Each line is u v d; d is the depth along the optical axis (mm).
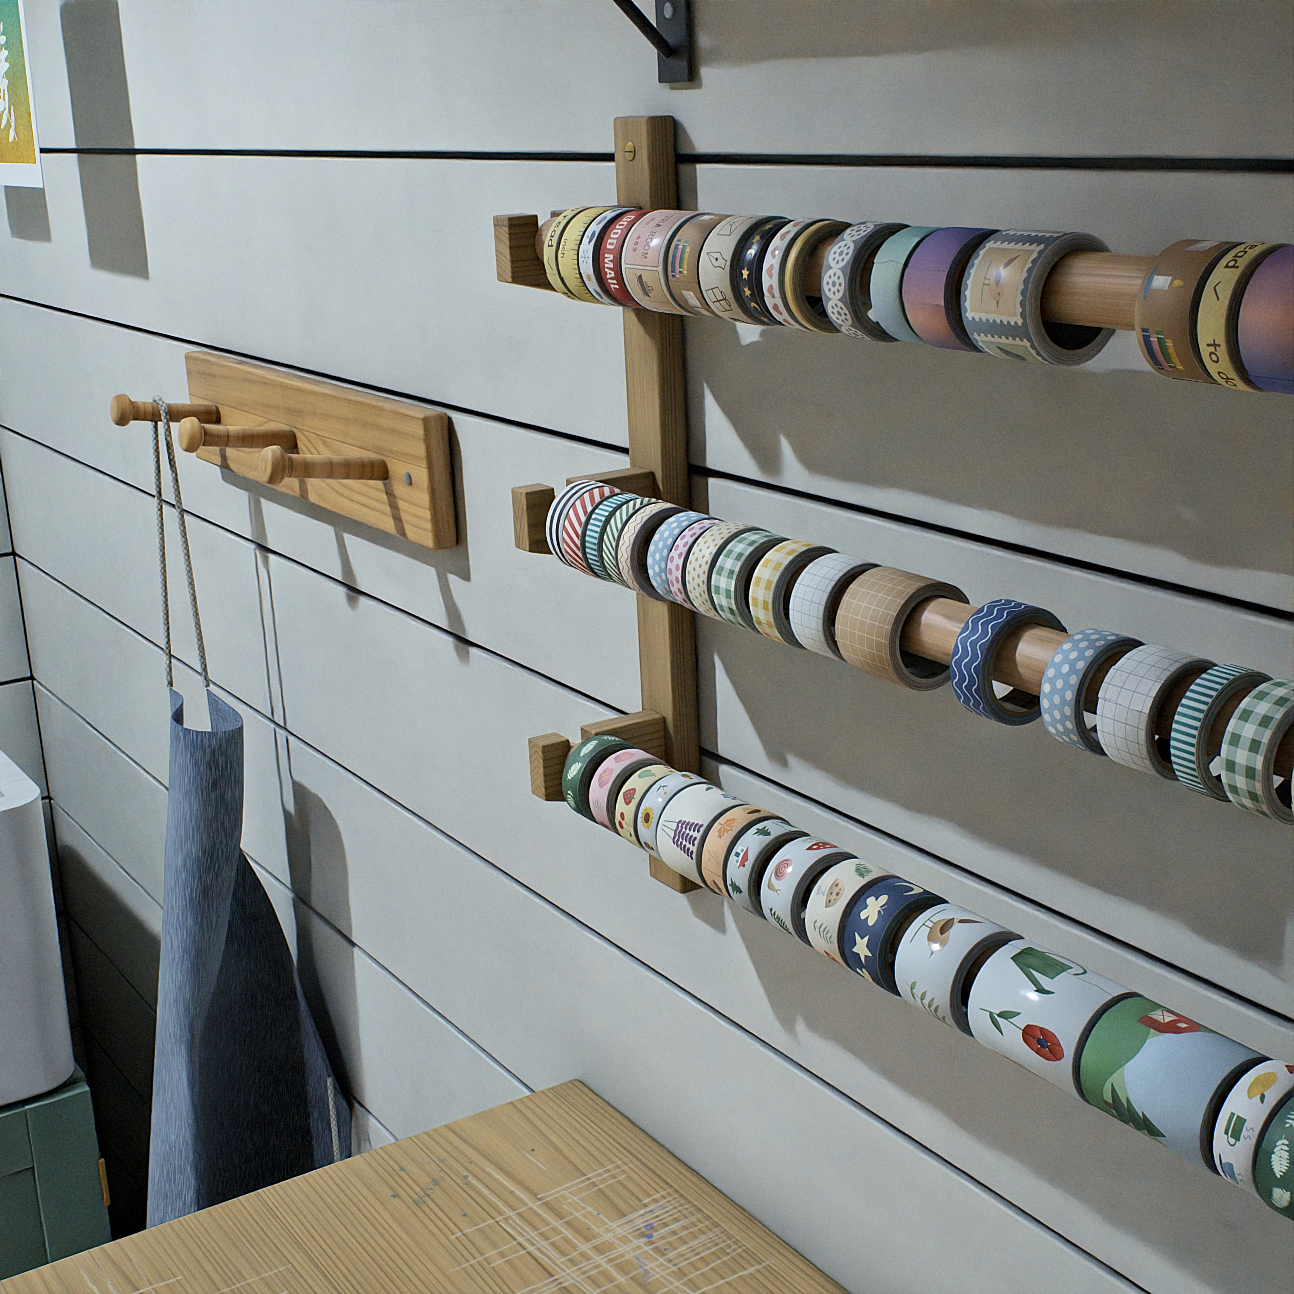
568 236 785
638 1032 1041
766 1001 922
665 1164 1020
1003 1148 786
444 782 1197
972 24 677
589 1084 1105
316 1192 1009
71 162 1604
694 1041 990
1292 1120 546
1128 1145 721
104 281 1591
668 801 814
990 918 765
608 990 1062
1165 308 522
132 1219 2186
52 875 2149
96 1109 2233
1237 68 584
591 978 1077
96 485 1729
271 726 1454
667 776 828
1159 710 562
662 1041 1020
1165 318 523
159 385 1522
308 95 1171
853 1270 902
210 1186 1536
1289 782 549
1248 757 524
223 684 1531
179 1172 1413
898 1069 839
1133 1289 737
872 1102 861
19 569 2041
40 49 1618
